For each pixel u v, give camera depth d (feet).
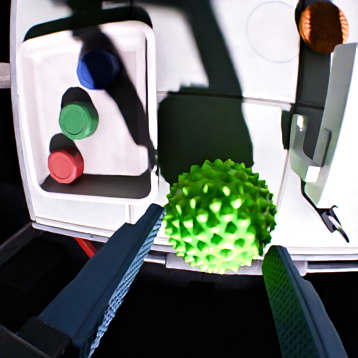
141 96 0.626
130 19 0.564
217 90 0.605
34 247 4.360
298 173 0.554
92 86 0.575
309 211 0.687
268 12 0.514
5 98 3.608
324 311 0.288
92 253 2.555
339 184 0.479
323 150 0.490
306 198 0.631
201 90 0.611
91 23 0.577
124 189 0.710
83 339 0.170
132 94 0.627
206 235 0.445
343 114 0.417
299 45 0.531
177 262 0.959
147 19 0.560
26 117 0.625
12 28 0.597
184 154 0.678
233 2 0.517
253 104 0.605
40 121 0.678
